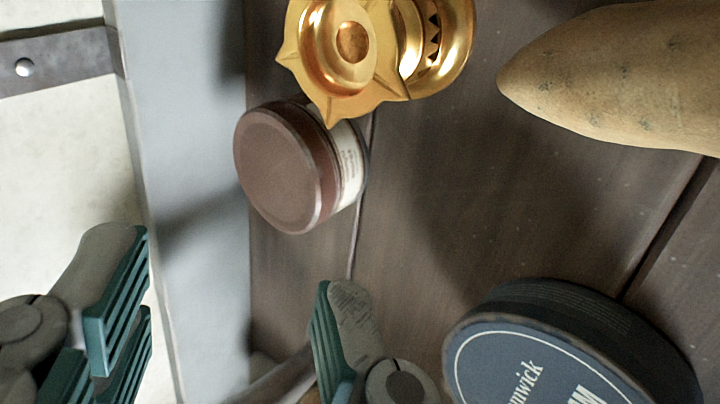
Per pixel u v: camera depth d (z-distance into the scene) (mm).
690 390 162
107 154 295
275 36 286
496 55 185
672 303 168
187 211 337
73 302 78
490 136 200
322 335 101
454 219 230
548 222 193
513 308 183
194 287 379
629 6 126
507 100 188
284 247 367
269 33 289
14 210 267
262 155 264
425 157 230
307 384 324
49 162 270
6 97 235
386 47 161
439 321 263
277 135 245
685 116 109
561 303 180
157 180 305
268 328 444
